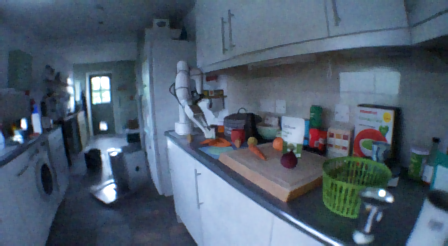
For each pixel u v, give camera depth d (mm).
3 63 1256
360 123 697
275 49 833
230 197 751
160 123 2059
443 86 394
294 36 708
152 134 2029
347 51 708
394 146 598
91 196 2067
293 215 444
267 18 808
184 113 1402
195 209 1170
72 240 1231
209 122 2270
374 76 688
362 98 759
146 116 2273
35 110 1543
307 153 812
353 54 686
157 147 2080
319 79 973
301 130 732
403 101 574
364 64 724
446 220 122
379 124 606
